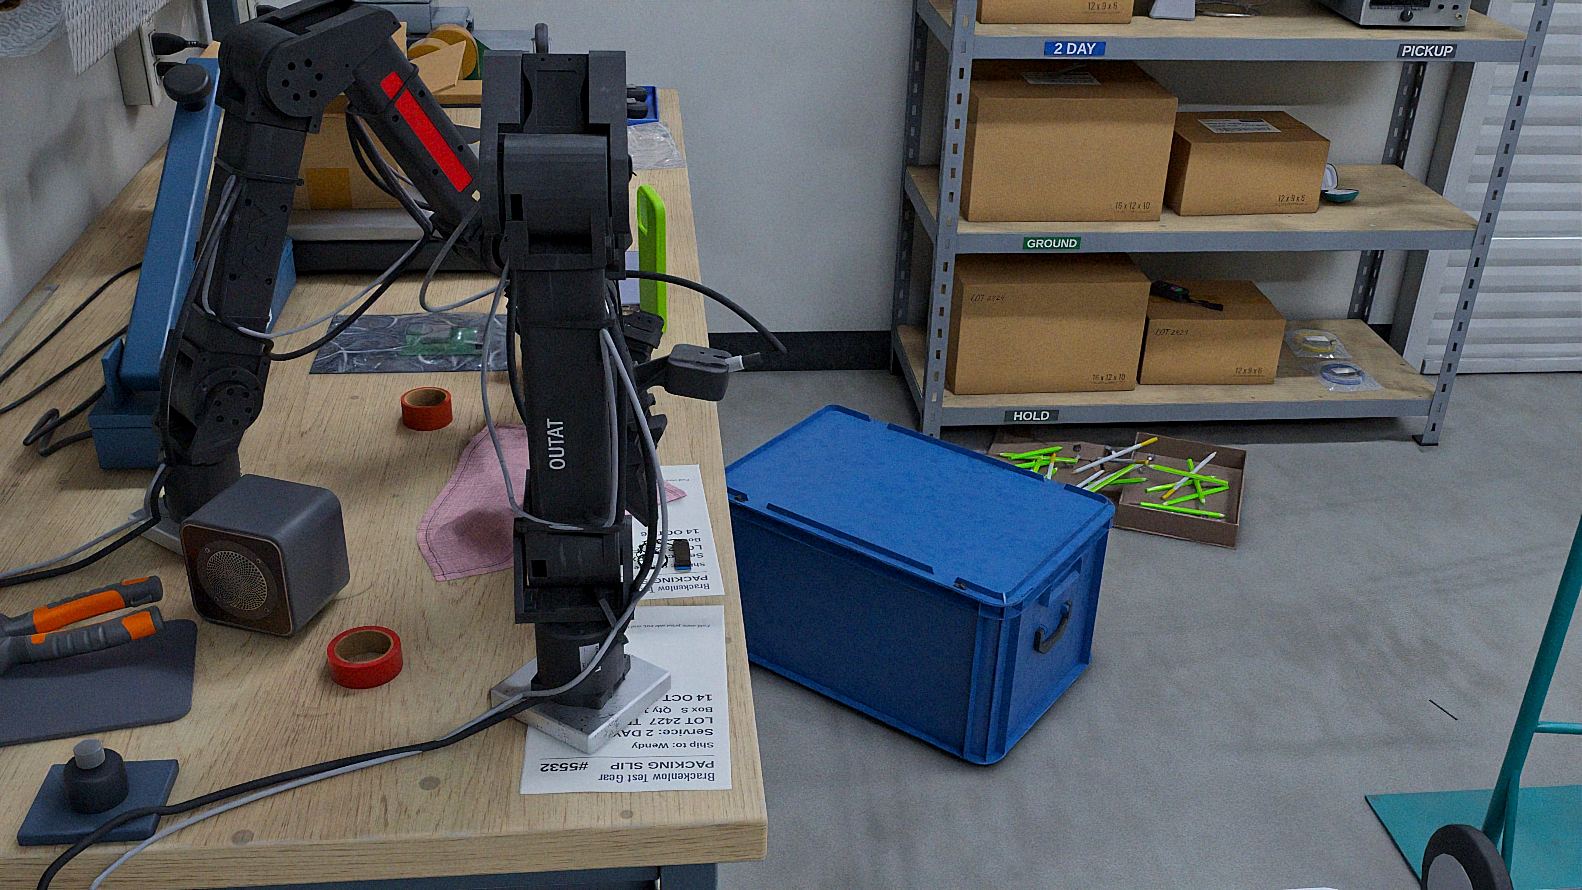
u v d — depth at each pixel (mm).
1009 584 2285
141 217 1912
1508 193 3582
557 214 863
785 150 3417
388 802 972
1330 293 3736
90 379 1500
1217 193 3187
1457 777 2408
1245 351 3366
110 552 1201
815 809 2295
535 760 1013
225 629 1134
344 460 1370
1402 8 3007
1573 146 3542
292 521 1095
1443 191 3541
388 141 1242
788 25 3284
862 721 2486
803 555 2456
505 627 1148
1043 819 2291
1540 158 3552
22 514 1270
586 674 1004
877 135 3423
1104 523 2462
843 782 2351
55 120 1780
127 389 1317
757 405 3504
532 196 855
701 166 3415
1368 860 2235
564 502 983
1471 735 2504
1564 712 2567
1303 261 3686
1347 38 2959
